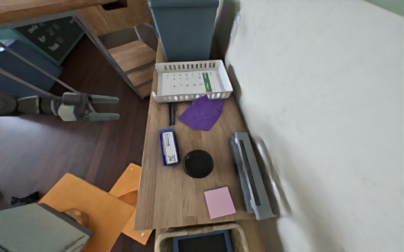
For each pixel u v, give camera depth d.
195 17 0.489
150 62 1.164
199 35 0.558
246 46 0.447
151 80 1.349
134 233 0.841
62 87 1.589
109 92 1.549
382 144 0.146
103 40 2.222
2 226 0.291
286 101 0.286
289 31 0.260
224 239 0.387
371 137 0.155
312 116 0.228
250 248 0.397
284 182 0.316
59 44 1.736
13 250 0.254
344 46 0.173
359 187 0.171
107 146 1.177
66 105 0.318
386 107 0.141
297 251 0.294
